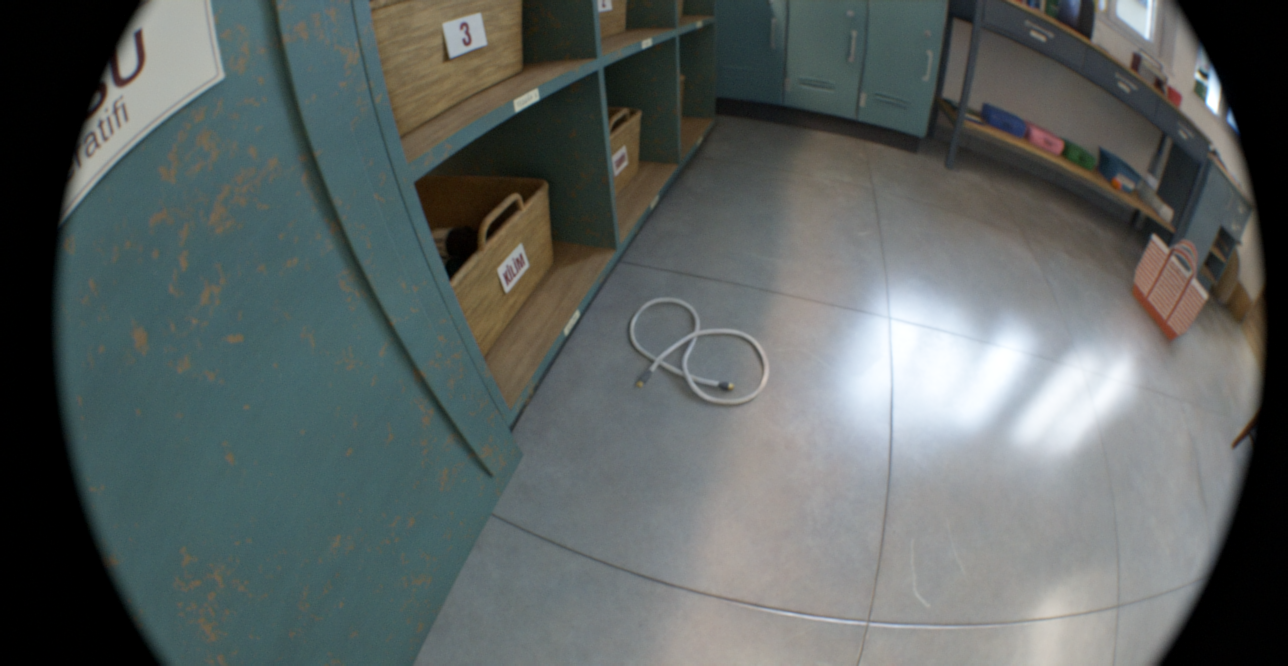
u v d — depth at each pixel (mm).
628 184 1031
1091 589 325
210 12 85
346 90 228
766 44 1364
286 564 219
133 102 59
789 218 1084
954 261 954
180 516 122
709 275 927
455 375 440
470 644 416
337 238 266
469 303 578
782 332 803
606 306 870
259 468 206
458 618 442
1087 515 428
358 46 220
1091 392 614
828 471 597
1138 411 539
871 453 610
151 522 93
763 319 829
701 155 1372
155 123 83
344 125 234
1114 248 1055
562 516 567
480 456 509
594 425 677
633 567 512
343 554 291
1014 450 566
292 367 240
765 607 460
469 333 464
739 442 646
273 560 206
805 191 1191
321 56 188
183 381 141
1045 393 638
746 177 1252
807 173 1278
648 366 759
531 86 469
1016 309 819
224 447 174
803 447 631
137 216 90
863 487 571
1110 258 998
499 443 550
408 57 340
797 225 1060
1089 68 760
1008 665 303
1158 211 928
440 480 444
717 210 1115
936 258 962
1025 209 1200
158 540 95
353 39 212
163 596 79
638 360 769
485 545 528
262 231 195
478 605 461
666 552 527
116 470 72
